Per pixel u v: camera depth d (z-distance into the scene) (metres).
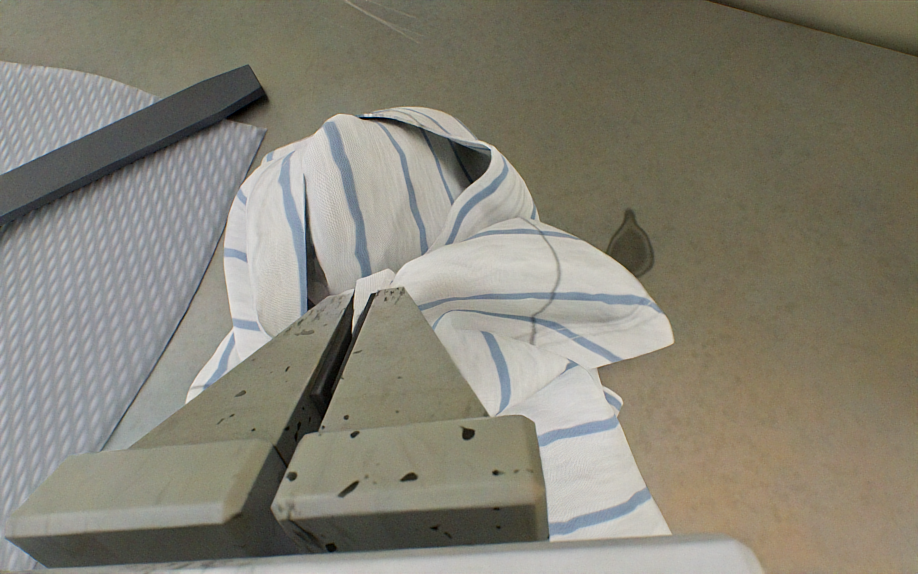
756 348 0.154
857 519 0.136
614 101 0.191
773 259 0.164
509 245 0.114
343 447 0.050
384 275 0.102
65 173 0.191
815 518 0.137
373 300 0.090
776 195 0.171
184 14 0.231
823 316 0.156
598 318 0.142
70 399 0.170
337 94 0.206
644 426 0.150
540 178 0.183
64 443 0.165
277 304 0.101
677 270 0.165
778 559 0.135
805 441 0.144
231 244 0.143
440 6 0.217
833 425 0.145
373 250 0.115
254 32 0.223
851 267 0.160
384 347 0.073
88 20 0.236
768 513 0.139
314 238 0.105
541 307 0.132
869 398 0.146
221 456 0.052
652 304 0.143
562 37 0.205
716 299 0.161
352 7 0.222
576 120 0.190
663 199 0.175
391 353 0.071
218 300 0.178
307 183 0.099
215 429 0.062
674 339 0.158
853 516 0.136
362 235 0.108
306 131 0.201
